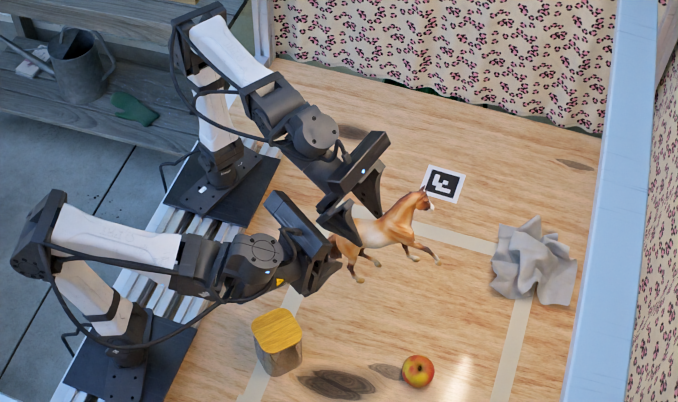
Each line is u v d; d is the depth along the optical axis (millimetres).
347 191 1132
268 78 1228
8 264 2636
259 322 1382
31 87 2881
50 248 1054
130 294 1495
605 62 1674
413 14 1741
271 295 1543
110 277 2620
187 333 1433
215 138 1492
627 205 507
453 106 1882
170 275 1078
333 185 1134
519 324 1515
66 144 2992
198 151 1655
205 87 1402
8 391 2336
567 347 1484
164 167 2930
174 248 1087
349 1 1788
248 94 1216
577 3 1587
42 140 3003
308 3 1819
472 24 1715
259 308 1524
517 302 1546
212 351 1462
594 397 421
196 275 1074
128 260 1076
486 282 1574
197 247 1093
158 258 1070
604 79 1708
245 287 1087
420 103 1885
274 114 1201
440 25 1757
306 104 1190
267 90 1240
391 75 1925
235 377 1430
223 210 1613
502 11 1658
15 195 2828
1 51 3337
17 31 3065
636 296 463
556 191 1727
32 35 3127
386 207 1687
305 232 1089
